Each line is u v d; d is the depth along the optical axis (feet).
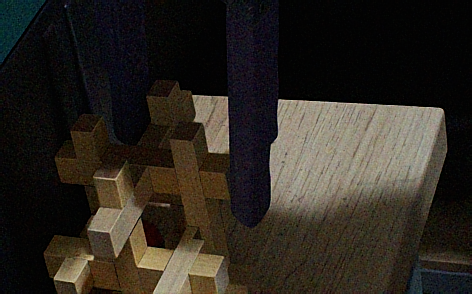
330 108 2.243
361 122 2.191
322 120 2.221
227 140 2.239
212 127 2.280
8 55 1.841
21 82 1.868
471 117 3.677
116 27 1.708
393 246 1.933
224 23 4.425
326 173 2.105
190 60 4.185
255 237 2.022
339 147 2.151
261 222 2.047
